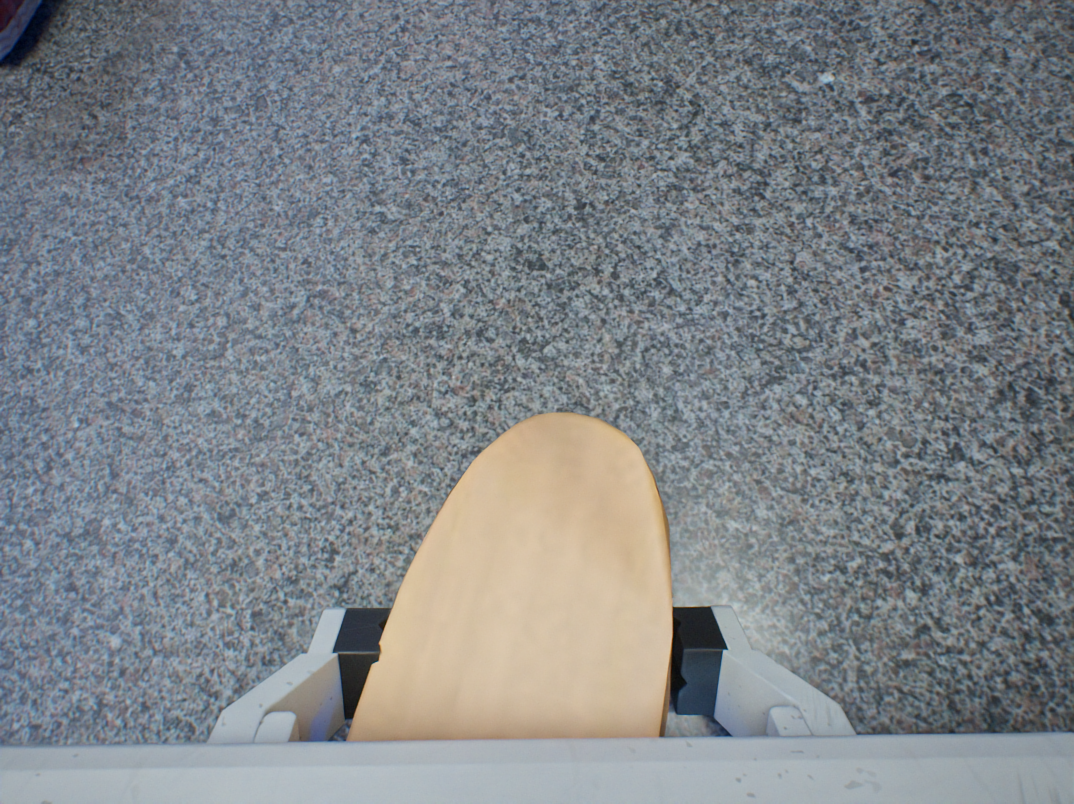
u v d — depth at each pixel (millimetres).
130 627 207
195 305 248
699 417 208
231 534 214
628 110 254
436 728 144
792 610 185
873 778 112
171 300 250
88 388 241
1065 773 113
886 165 231
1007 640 175
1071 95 231
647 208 237
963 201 222
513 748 117
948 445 195
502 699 144
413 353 229
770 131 242
